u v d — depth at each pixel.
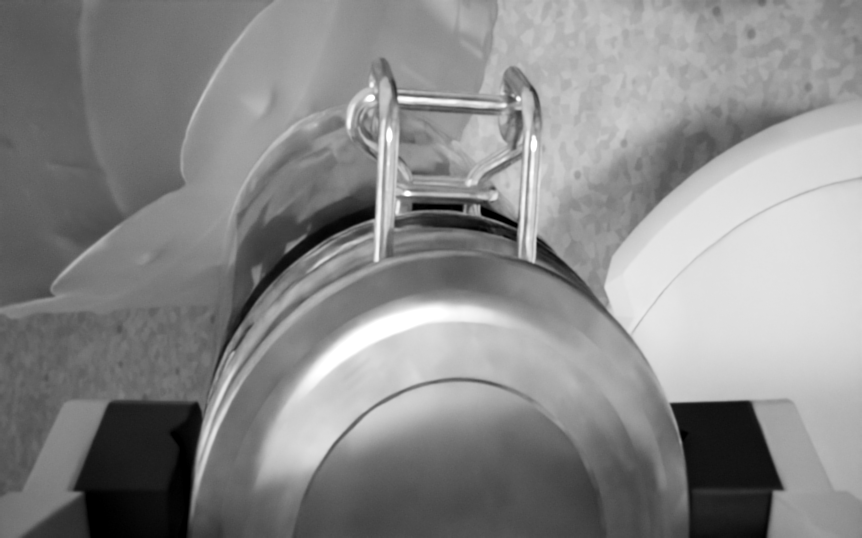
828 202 0.218
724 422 0.125
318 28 0.249
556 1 0.330
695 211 0.231
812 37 0.296
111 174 0.401
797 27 0.298
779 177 0.223
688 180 0.236
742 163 0.228
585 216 0.322
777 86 0.300
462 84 0.326
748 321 0.223
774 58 0.301
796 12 0.299
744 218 0.225
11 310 0.257
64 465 0.118
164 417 0.125
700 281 0.228
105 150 0.403
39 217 0.364
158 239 0.251
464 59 0.322
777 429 0.124
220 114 0.234
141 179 0.393
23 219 0.358
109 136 0.402
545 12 0.331
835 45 0.294
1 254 0.332
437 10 0.298
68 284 0.248
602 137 0.321
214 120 0.233
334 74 0.262
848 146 0.218
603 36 0.323
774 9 0.301
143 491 0.115
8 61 0.385
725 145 0.305
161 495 0.115
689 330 0.229
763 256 0.223
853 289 0.215
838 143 0.219
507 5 0.337
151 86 0.393
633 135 0.317
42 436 0.412
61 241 0.358
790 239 0.221
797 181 0.221
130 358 0.395
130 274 0.261
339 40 0.258
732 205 0.227
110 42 0.405
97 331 0.403
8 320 0.423
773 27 0.301
